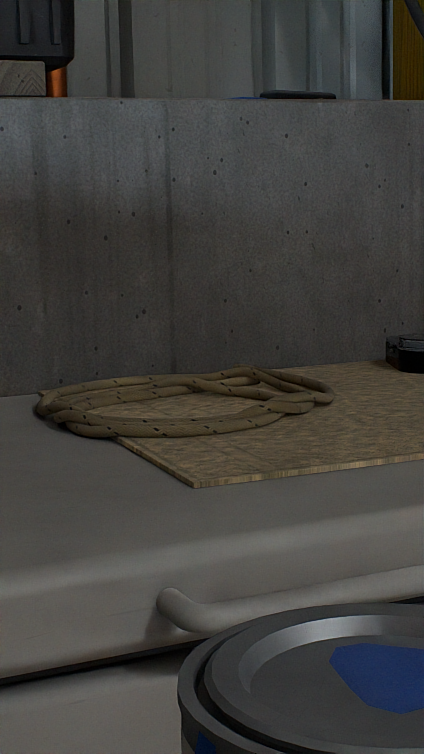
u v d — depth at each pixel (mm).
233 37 1748
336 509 744
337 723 290
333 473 837
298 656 332
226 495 785
